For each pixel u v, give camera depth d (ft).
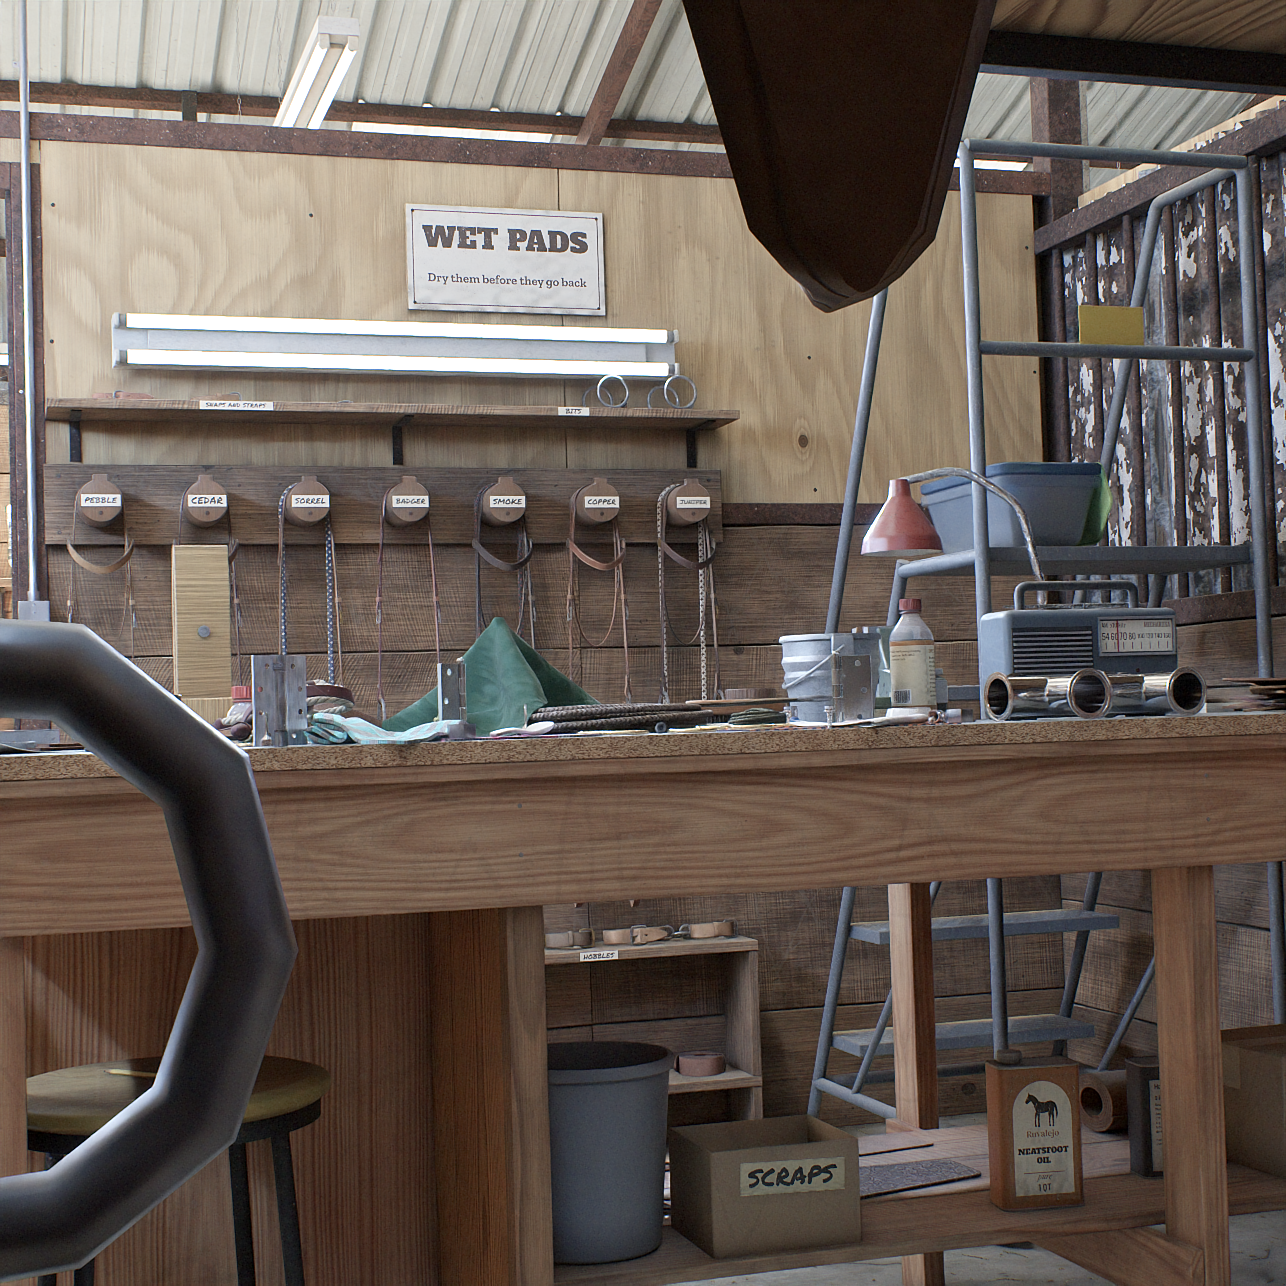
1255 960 13.455
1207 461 14.399
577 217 14.976
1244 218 12.713
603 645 14.915
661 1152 8.200
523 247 14.837
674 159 15.266
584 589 14.892
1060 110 16.296
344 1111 8.685
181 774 0.282
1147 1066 9.175
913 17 0.170
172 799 0.283
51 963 8.350
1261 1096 9.232
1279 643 13.145
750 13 0.167
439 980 8.642
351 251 14.490
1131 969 14.962
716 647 15.190
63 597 13.765
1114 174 32.859
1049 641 9.167
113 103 27.441
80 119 13.945
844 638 9.659
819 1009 15.288
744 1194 8.094
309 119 19.127
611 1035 14.784
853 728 7.686
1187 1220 8.303
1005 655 9.139
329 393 14.389
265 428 14.238
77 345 13.875
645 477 15.001
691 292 15.268
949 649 15.771
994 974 11.926
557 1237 8.013
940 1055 15.570
